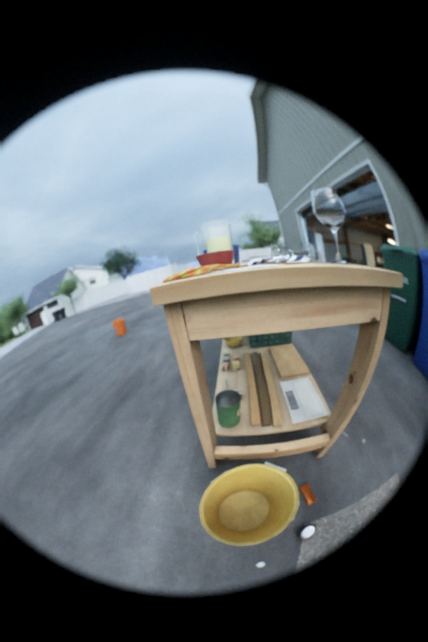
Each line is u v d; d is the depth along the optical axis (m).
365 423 0.386
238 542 0.129
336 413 0.367
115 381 1.469
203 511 0.254
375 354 0.210
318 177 1.428
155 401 1.122
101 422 0.962
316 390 0.598
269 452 0.441
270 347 1.060
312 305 0.239
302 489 0.310
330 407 0.630
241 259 10.500
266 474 0.342
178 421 0.909
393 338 0.652
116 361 1.895
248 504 0.352
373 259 3.436
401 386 0.321
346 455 0.324
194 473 0.565
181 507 0.400
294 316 0.258
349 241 3.965
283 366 0.832
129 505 0.405
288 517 0.152
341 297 0.211
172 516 0.358
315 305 0.237
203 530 0.277
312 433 0.551
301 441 0.421
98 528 0.241
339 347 1.075
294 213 3.418
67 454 0.662
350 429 0.429
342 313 0.221
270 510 0.282
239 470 0.365
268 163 3.127
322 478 0.306
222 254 0.497
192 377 0.369
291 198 3.110
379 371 0.586
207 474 0.548
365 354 0.249
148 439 0.803
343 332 1.258
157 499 0.445
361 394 0.259
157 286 0.272
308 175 1.700
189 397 0.399
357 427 0.407
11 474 0.303
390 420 0.250
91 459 0.655
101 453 0.705
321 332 1.417
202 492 0.462
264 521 0.244
